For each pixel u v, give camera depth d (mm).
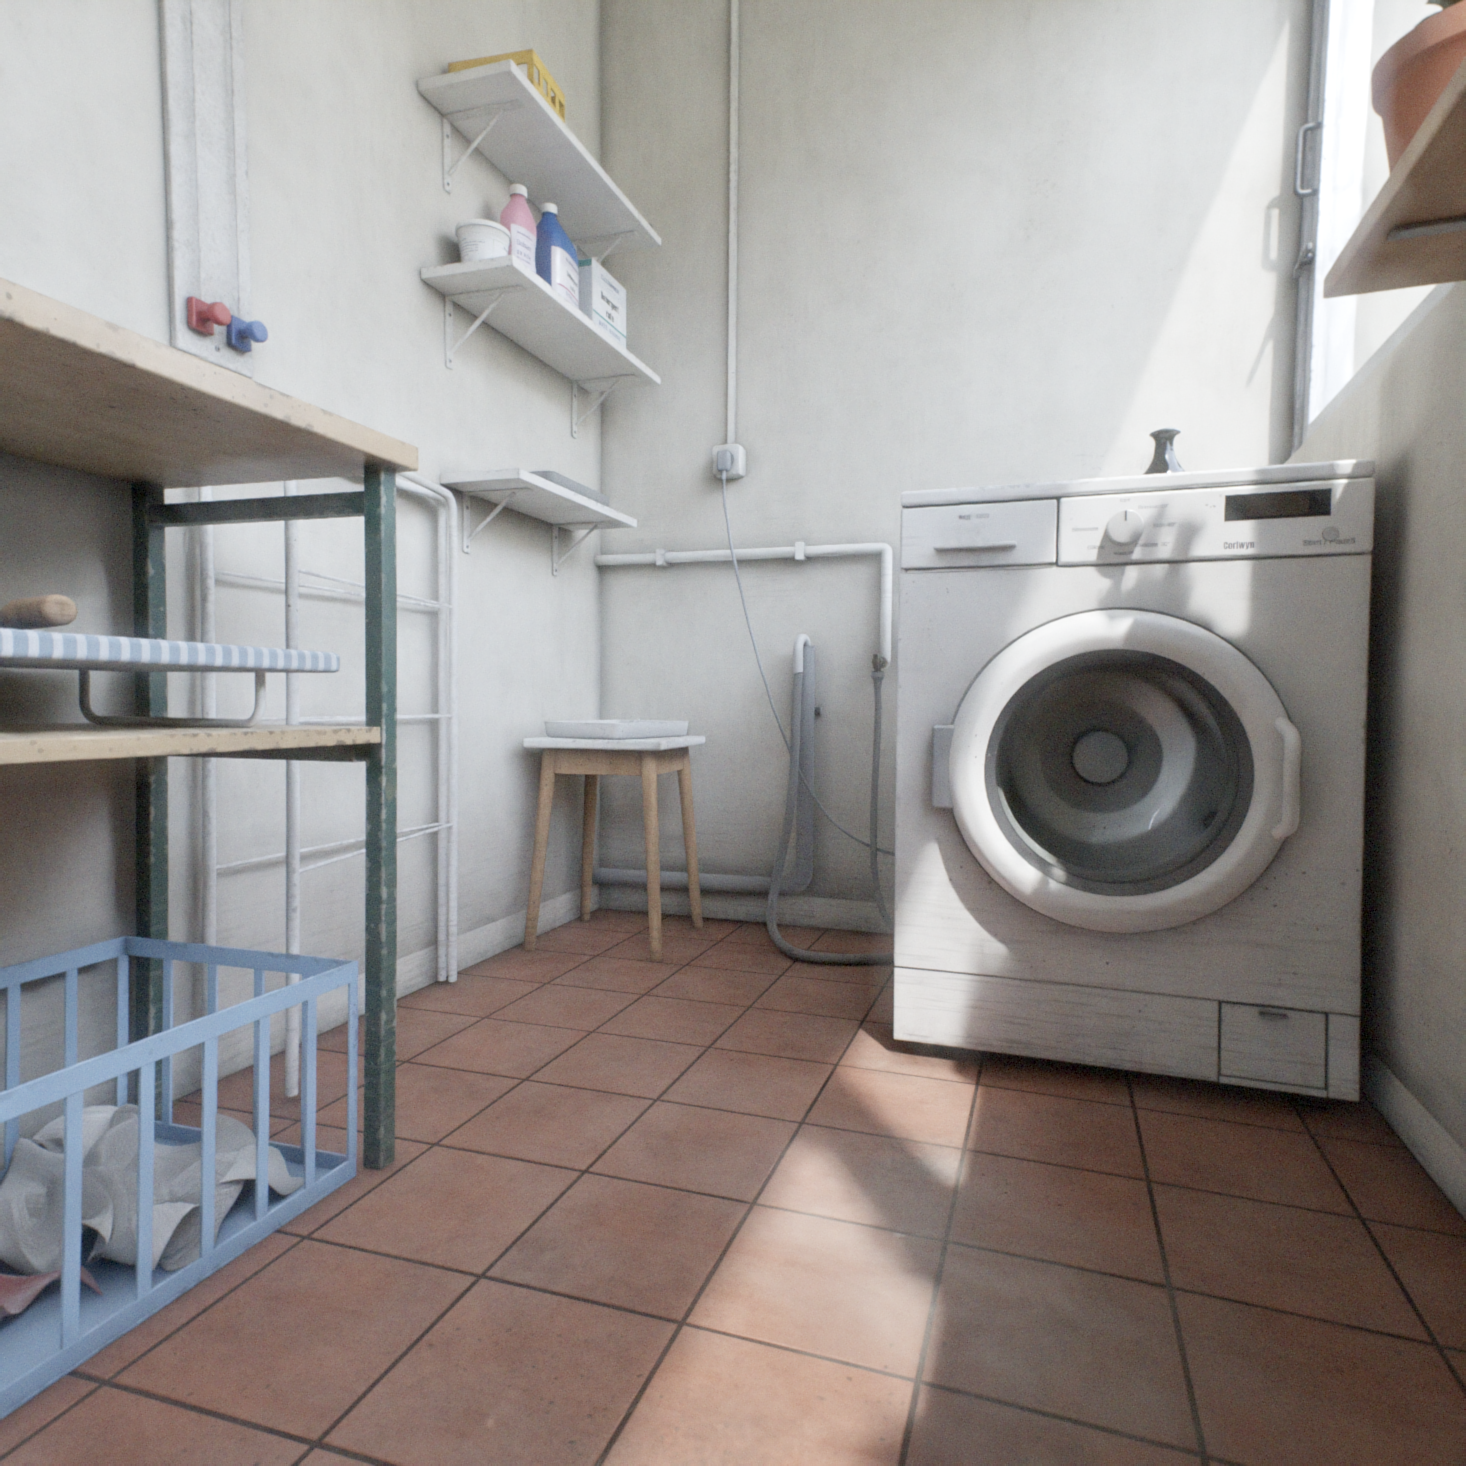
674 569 2309
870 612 2156
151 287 1210
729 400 2240
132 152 1187
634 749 1910
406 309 1665
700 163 2262
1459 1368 786
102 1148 968
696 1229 955
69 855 1120
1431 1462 690
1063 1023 1340
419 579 1705
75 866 1127
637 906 2362
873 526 2149
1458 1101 1021
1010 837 1322
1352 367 1584
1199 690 1252
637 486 2335
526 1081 1315
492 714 1930
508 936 2003
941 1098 1271
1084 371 1999
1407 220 886
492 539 1921
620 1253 914
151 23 1214
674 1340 795
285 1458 677
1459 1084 1018
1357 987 1224
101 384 801
